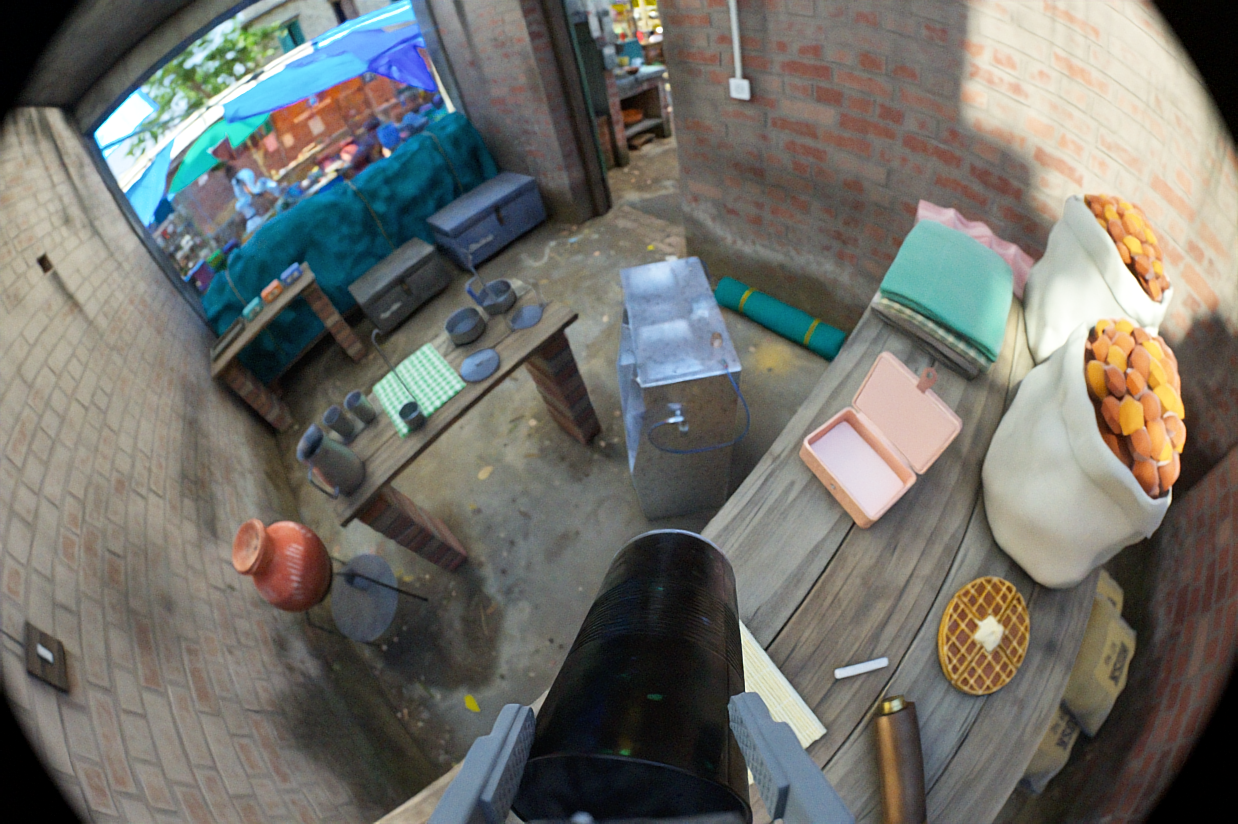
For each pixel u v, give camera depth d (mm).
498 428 2010
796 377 1874
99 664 240
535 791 138
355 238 2476
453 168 2731
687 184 1988
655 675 146
